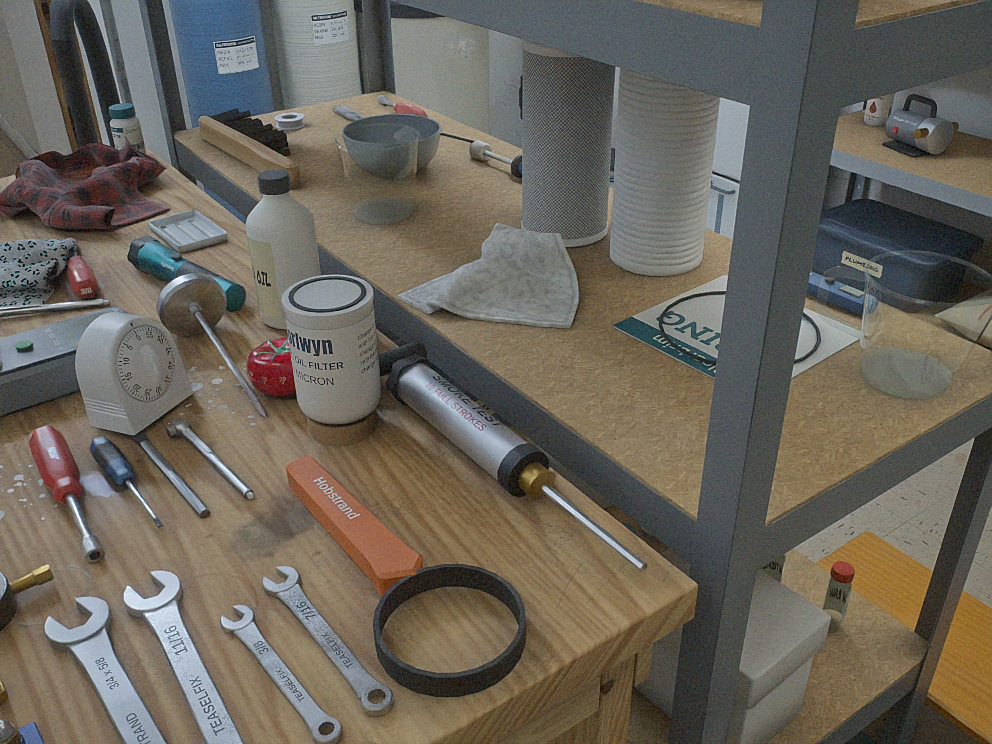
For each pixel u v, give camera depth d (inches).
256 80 111.01
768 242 23.50
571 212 46.08
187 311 40.79
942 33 23.64
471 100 125.29
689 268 44.49
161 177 58.99
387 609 27.03
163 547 30.07
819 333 39.03
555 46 27.99
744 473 27.05
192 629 27.11
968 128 107.83
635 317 40.77
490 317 40.77
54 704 24.95
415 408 35.31
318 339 31.94
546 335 39.71
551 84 43.00
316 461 32.22
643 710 42.46
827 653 45.07
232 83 109.30
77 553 29.90
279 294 40.97
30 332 38.49
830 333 39.33
